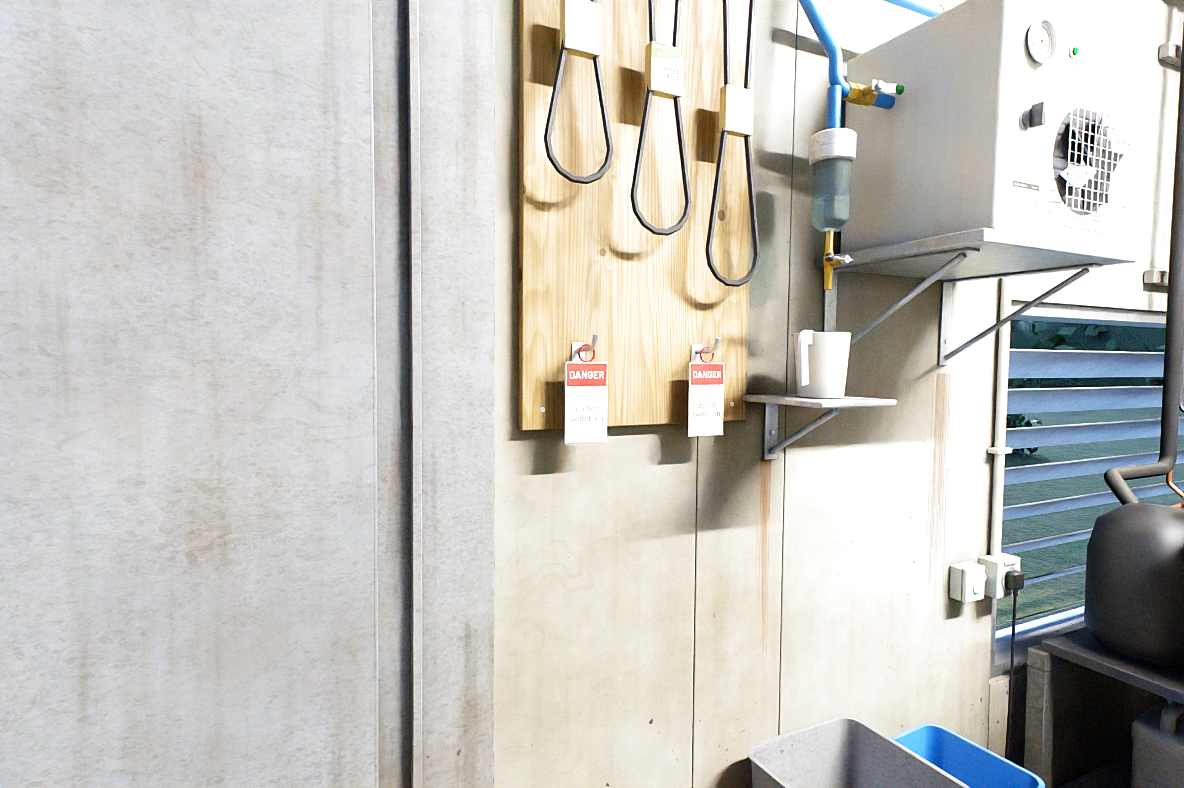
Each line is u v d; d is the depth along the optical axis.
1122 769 1.649
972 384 1.451
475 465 0.836
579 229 0.976
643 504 1.074
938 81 1.037
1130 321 1.770
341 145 0.701
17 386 0.587
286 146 0.677
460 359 0.820
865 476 1.311
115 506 0.625
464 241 0.815
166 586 0.647
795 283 1.200
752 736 1.208
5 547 0.589
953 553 1.451
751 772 1.211
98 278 0.610
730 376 1.120
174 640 0.653
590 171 0.979
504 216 0.940
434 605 0.821
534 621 0.995
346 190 0.706
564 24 0.898
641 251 1.027
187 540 0.653
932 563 1.420
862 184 1.168
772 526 1.205
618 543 1.056
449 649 0.833
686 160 1.002
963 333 1.428
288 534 0.696
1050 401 1.723
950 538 1.444
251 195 0.664
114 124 0.610
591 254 0.987
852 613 1.314
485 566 0.849
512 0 0.930
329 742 0.727
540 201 0.945
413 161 0.769
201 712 0.667
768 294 1.173
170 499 0.645
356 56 0.704
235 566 0.674
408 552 0.803
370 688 0.745
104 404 0.617
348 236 0.709
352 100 0.704
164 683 0.651
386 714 0.801
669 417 1.067
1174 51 1.708
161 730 0.652
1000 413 1.473
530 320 0.948
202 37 0.639
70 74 0.594
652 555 1.087
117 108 0.610
